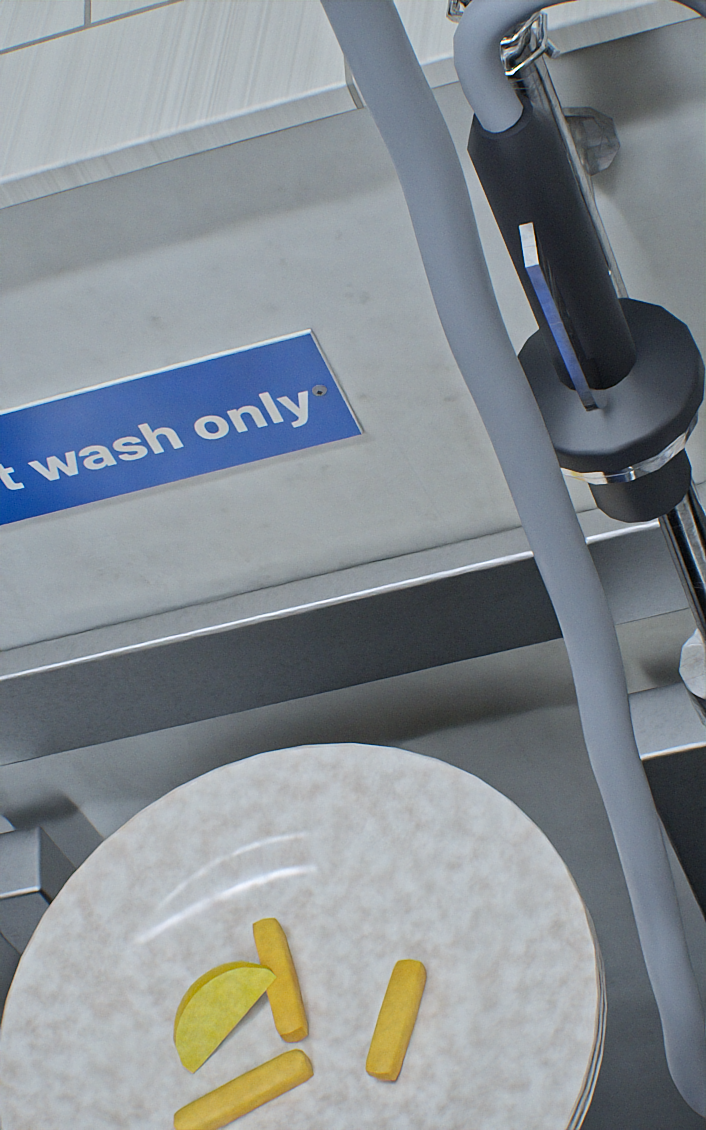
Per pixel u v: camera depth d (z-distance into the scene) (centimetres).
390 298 103.6
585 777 134.1
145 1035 112.7
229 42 94.5
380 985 110.6
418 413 109.5
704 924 148.1
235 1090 108.5
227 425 108.9
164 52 95.3
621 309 84.7
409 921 111.9
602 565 115.4
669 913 79.1
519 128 76.9
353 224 100.1
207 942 114.4
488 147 77.2
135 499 113.0
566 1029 105.2
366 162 97.4
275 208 99.1
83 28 97.5
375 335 105.4
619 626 123.2
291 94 91.9
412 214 57.5
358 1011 110.2
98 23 97.4
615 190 99.4
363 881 113.7
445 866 111.7
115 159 93.6
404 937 111.5
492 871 110.6
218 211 99.0
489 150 77.3
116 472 110.9
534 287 76.6
